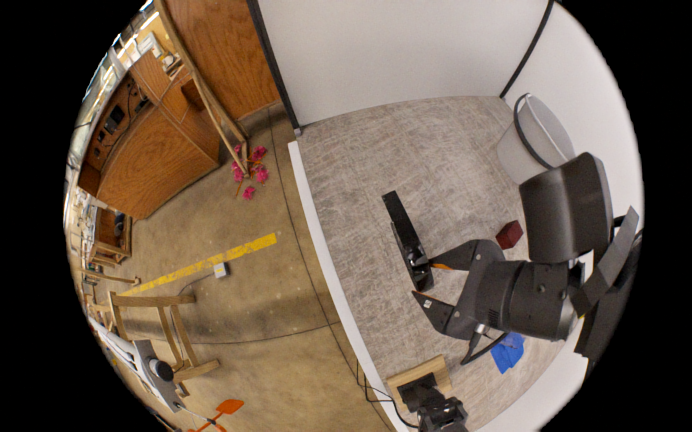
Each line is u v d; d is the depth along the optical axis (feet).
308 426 2.060
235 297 3.350
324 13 0.734
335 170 1.575
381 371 1.019
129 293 2.749
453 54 1.274
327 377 2.768
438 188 1.511
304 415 2.246
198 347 2.706
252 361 2.800
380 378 1.034
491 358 0.946
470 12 0.715
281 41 0.844
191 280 3.399
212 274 3.502
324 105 1.607
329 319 3.266
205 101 2.534
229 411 0.505
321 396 2.547
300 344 3.054
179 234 3.821
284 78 1.161
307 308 3.340
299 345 3.044
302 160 1.617
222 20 1.394
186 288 3.304
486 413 0.599
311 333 3.152
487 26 0.832
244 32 1.935
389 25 0.928
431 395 0.691
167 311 2.939
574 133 0.941
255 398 2.328
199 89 2.273
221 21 1.401
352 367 2.871
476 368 0.932
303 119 1.678
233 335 3.007
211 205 4.112
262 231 3.881
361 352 1.095
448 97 1.950
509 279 0.292
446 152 1.639
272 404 2.314
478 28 0.890
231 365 2.670
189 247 3.706
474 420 0.590
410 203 1.469
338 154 1.629
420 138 1.691
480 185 1.521
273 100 3.961
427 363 0.993
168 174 3.306
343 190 1.512
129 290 2.804
